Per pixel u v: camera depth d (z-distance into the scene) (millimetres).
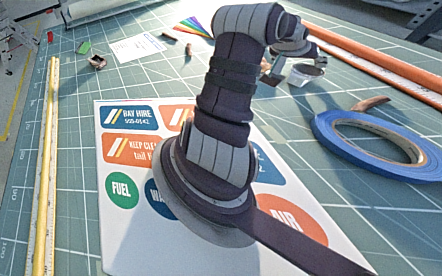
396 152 285
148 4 913
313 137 334
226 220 241
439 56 351
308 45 287
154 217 335
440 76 330
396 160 279
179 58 598
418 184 256
